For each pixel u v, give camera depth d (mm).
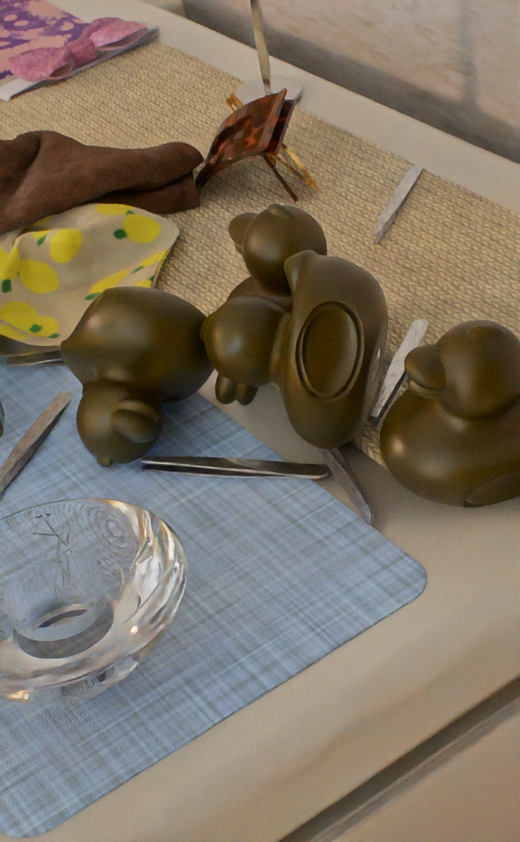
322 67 1224
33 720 607
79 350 726
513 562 640
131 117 1061
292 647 618
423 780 637
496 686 639
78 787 575
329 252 867
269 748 580
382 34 1130
